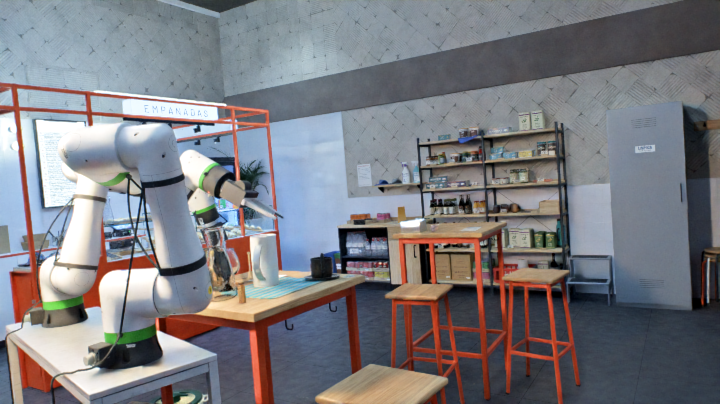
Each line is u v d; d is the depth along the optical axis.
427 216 6.196
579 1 5.448
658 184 4.754
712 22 4.837
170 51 7.396
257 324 1.616
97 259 1.849
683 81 5.023
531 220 5.894
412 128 6.582
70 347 1.625
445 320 5.011
